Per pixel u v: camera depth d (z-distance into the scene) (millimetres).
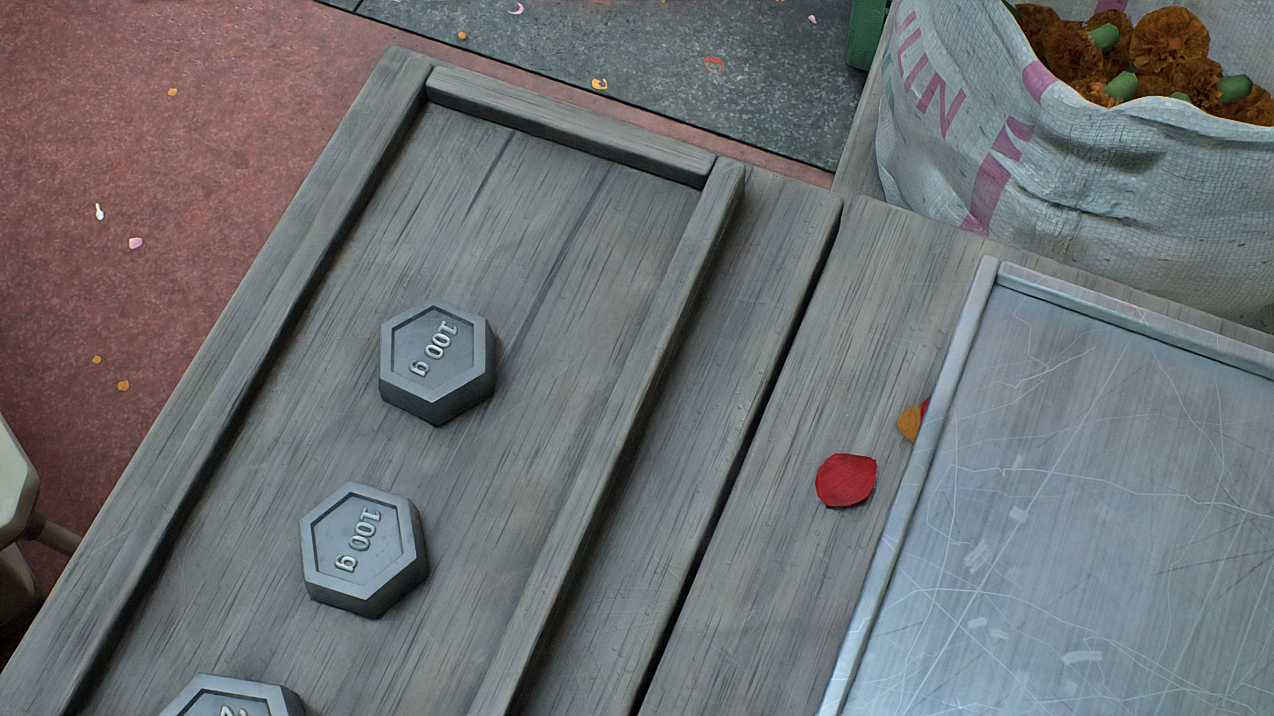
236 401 429
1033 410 272
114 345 1364
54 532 1120
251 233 1422
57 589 422
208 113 1489
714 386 453
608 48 1523
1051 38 830
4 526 1020
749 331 462
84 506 1289
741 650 414
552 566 405
